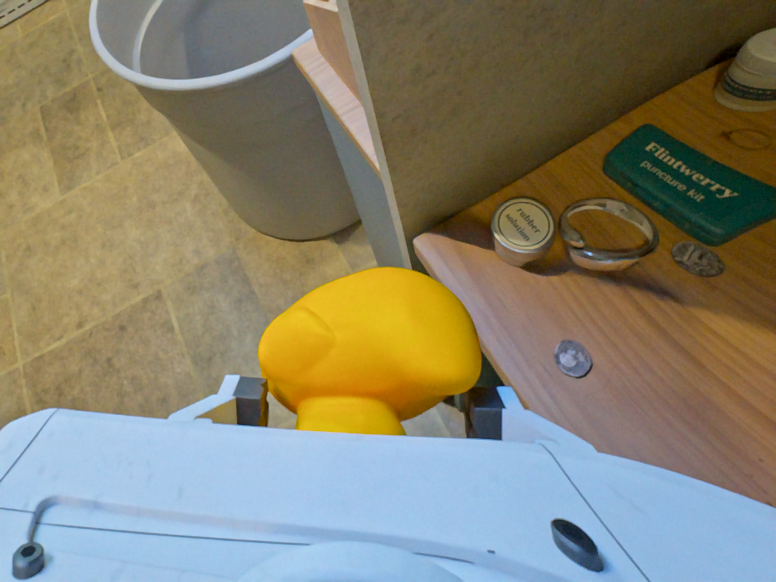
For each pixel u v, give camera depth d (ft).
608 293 1.445
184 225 5.384
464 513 0.388
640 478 0.426
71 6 8.017
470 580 0.351
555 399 1.362
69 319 5.260
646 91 1.761
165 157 5.920
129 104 6.538
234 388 0.643
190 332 4.786
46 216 6.045
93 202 5.926
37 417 0.541
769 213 1.368
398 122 1.368
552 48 1.394
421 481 0.422
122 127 6.375
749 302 1.359
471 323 0.595
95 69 7.087
